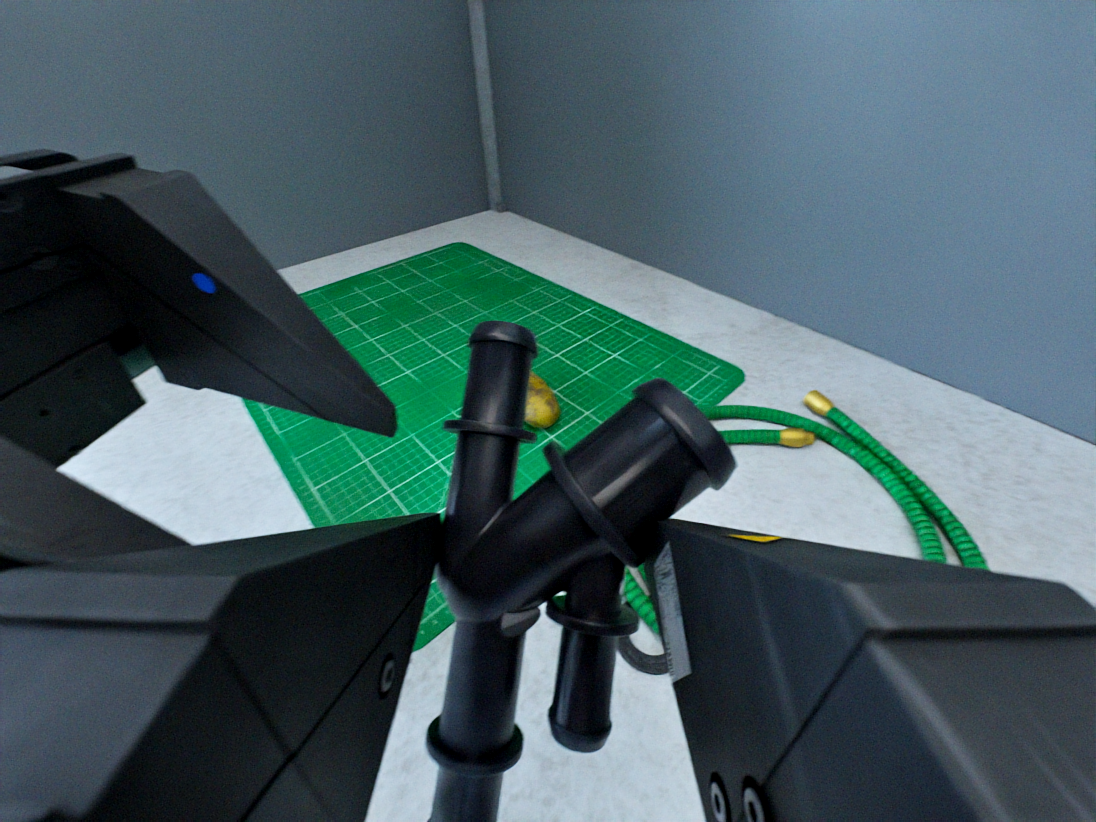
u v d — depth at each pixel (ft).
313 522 1.183
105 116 1.781
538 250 2.569
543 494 0.386
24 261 0.356
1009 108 1.139
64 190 0.363
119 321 0.449
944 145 1.270
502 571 0.377
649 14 1.752
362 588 0.243
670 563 0.328
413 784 0.767
